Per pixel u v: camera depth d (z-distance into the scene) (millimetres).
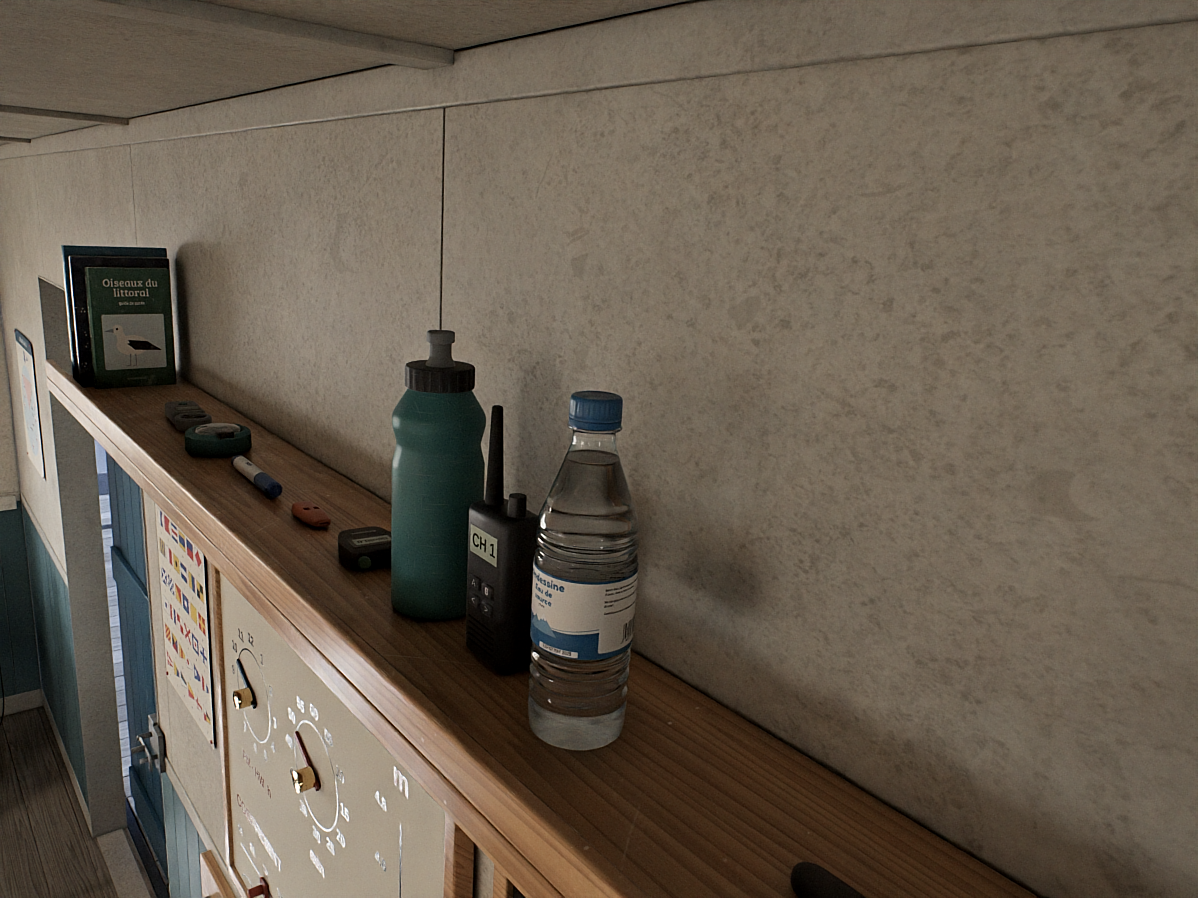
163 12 624
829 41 478
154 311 1472
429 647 656
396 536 691
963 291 441
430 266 852
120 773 3287
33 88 1257
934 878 449
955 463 455
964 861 463
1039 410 419
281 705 1293
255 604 744
